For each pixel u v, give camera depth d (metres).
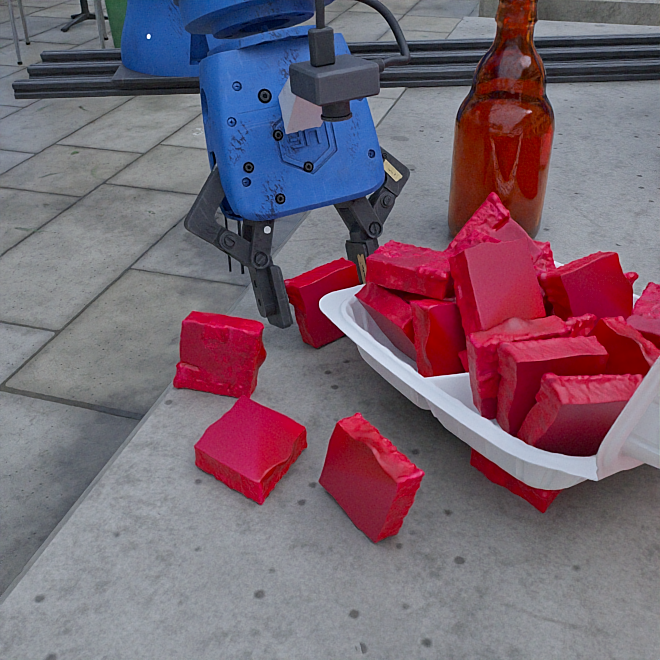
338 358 0.505
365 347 0.420
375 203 0.513
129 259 2.341
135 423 1.704
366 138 0.485
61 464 1.598
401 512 0.366
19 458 1.615
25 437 1.670
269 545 0.376
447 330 0.422
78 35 4.799
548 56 1.070
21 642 0.333
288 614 0.343
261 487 0.393
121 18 3.700
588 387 0.332
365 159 0.486
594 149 0.814
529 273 0.433
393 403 0.466
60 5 5.589
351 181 0.483
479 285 0.412
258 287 0.493
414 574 0.361
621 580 0.356
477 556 0.369
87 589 0.356
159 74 0.971
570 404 0.324
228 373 0.463
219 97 0.451
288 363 0.501
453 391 0.409
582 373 0.359
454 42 1.124
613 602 0.346
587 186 0.734
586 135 0.850
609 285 0.445
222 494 0.405
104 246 2.415
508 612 0.343
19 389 1.811
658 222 0.667
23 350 1.945
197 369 0.470
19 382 1.834
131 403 1.763
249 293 0.576
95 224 2.547
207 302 2.127
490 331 0.371
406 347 0.458
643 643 0.329
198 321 0.452
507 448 0.346
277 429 0.424
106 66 1.040
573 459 0.337
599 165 0.777
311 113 0.452
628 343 0.367
